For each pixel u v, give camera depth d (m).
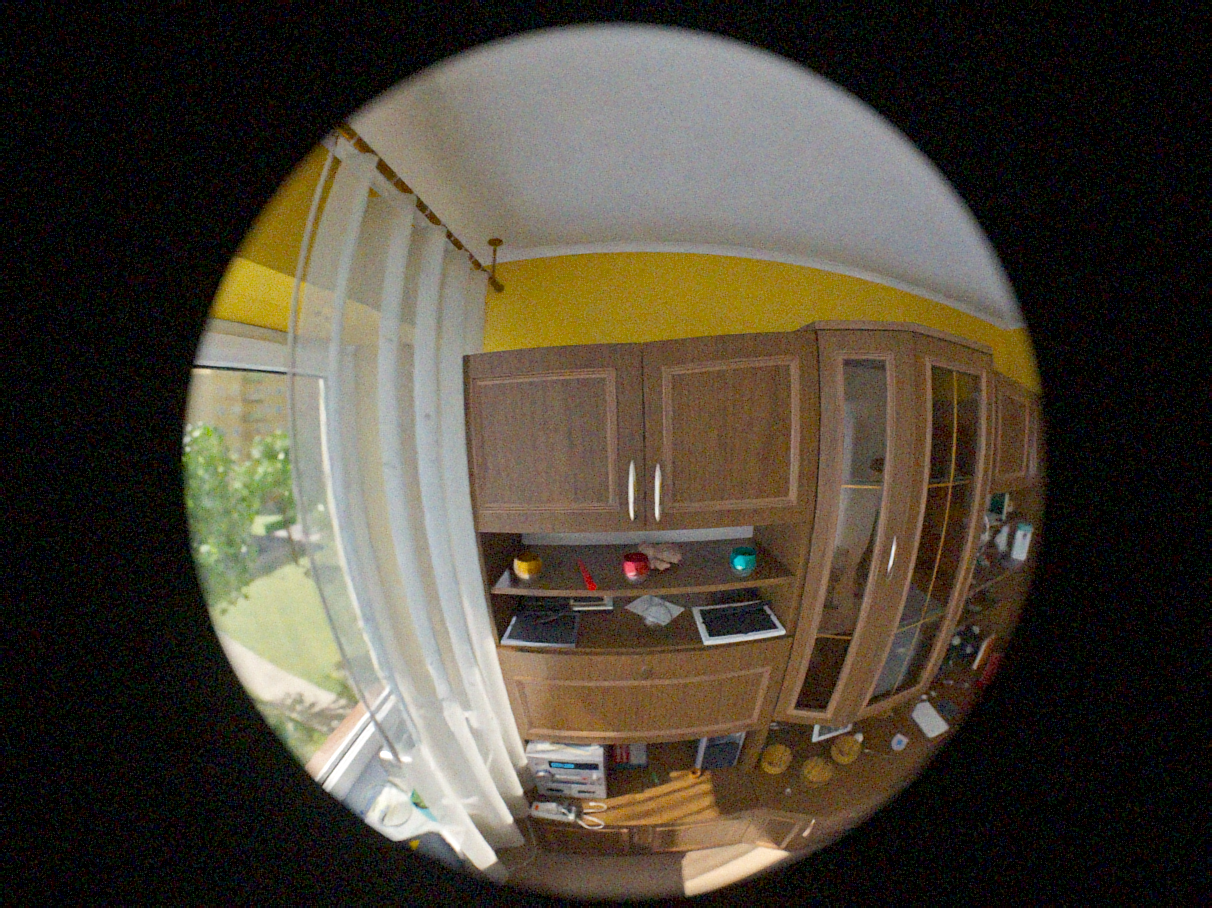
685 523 0.740
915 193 0.453
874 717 0.975
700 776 0.924
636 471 0.726
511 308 1.031
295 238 0.320
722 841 0.778
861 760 0.783
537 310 1.032
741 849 0.785
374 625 0.391
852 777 0.722
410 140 0.393
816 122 0.363
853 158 0.429
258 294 0.335
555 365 0.698
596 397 0.706
